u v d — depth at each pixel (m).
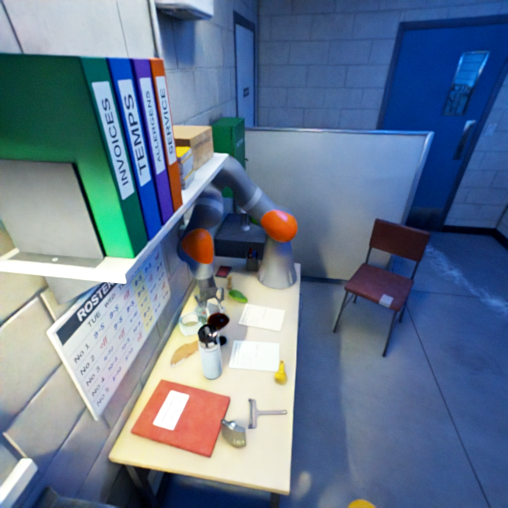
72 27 0.698
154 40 1.054
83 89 0.405
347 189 2.356
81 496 0.884
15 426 0.641
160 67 0.590
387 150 2.153
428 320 2.524
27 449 0.678
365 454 1.669
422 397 1.949
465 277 3.024
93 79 0.411
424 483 1.563
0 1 0.549
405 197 2.317
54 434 0.751
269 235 1.558
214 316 1.346
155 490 1.424
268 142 2.256
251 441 1.027
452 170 3.417
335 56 3.007
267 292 1.688
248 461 0.976
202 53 1.528
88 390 0.841
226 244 2.044
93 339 0.842
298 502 1.491
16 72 0.407
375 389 1.995
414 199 3.665
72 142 0.449
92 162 0.462
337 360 2.190
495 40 2.780
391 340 2.344
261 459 0.981
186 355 1.308
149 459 0.983
